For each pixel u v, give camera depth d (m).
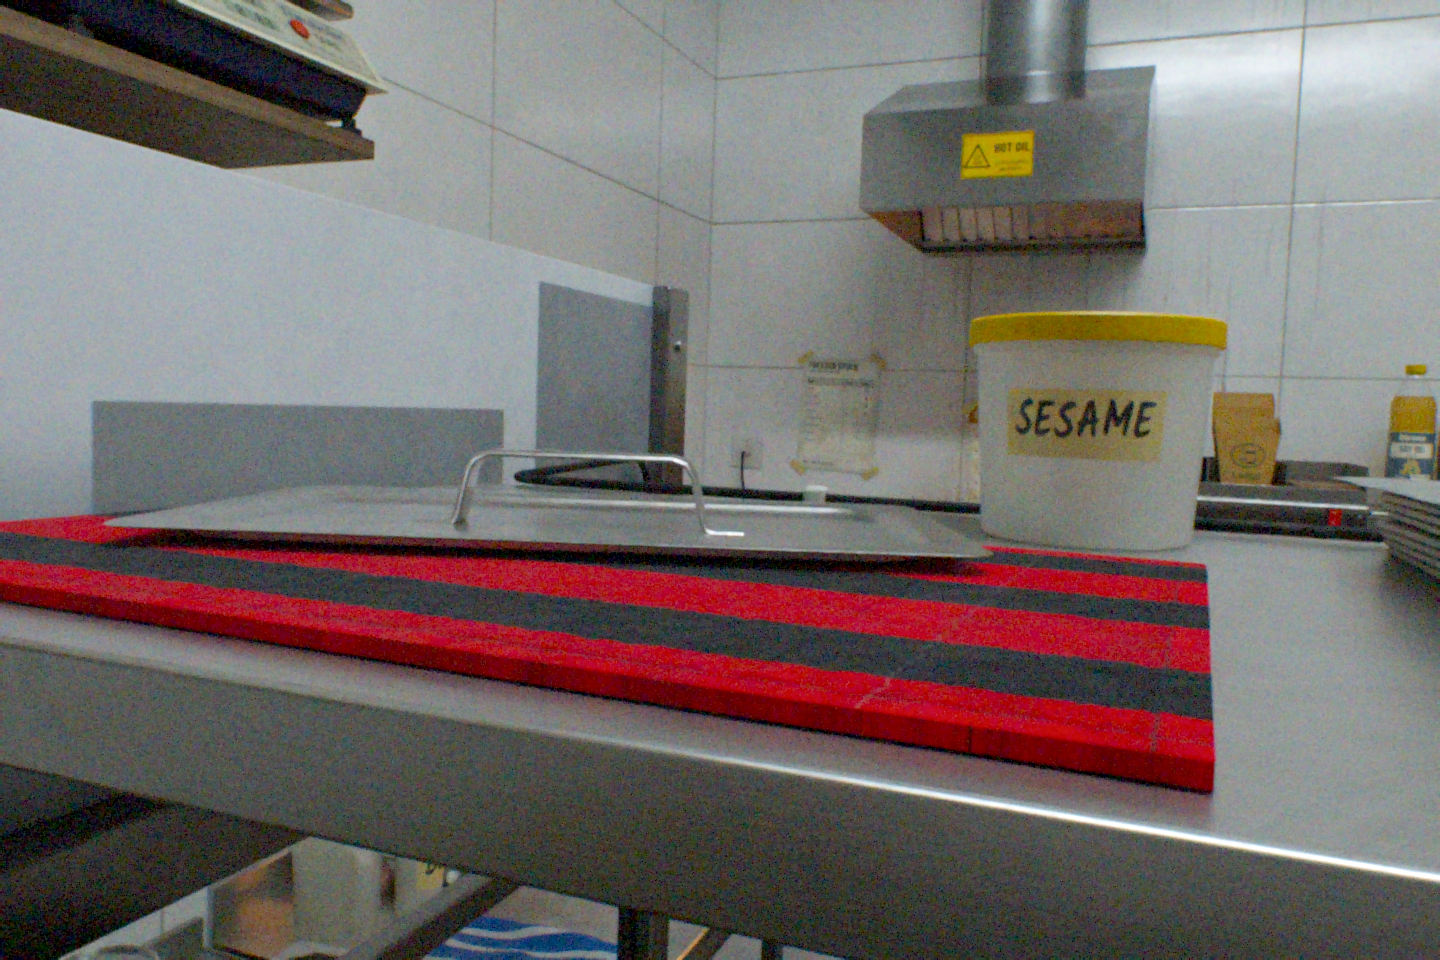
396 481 0.622
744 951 2.124
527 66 1.901
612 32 2.178
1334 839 0.134
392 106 1.581
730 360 2.693
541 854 0.170
